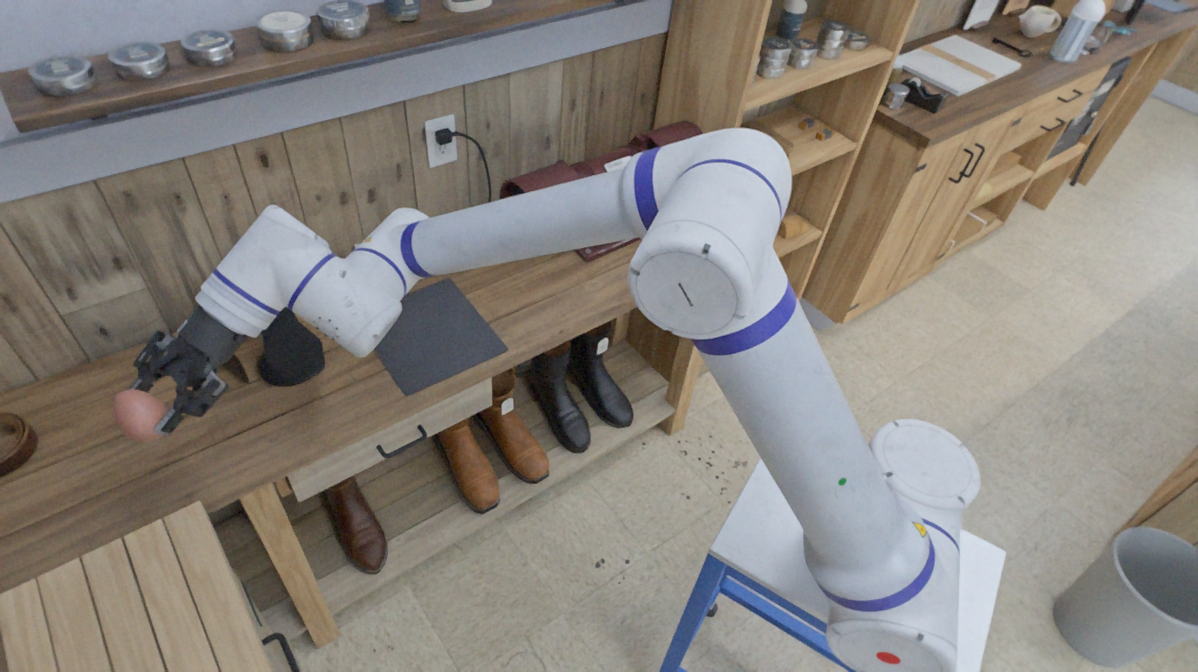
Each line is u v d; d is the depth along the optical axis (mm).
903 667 940
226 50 1116
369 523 1868
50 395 1344
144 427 964
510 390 2091
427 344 1499
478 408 1566
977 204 2836
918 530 895
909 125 2141
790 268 2600
